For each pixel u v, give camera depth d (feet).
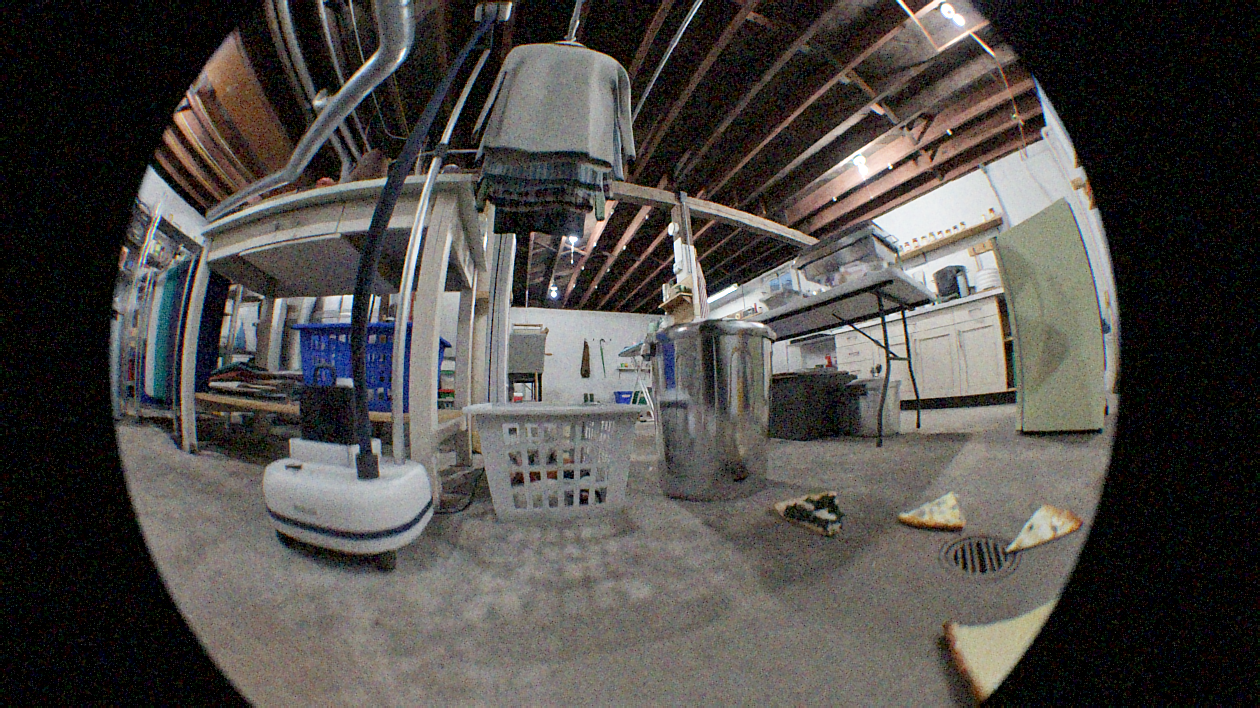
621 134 2.675
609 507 2.258
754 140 6.647
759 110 5.804
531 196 3.005
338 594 0.718
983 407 3.845
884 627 0.524
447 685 0.481
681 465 2.602
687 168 7.882
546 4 3.019
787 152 6.994
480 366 6.411
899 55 2.267
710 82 5.145
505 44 3.548
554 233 4.018
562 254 13.871
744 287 17.254
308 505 0.885
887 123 4.370
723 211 9.653
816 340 11.507
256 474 1.533
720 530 1.832
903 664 0.295
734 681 0.553
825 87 3.983
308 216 1.881
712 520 2.024
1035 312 1.165
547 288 18.885
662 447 2.832
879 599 0.696
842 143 6.092
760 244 13.616
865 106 4.032
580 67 2.509
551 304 22.613
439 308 2.339
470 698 0.454
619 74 2.793
